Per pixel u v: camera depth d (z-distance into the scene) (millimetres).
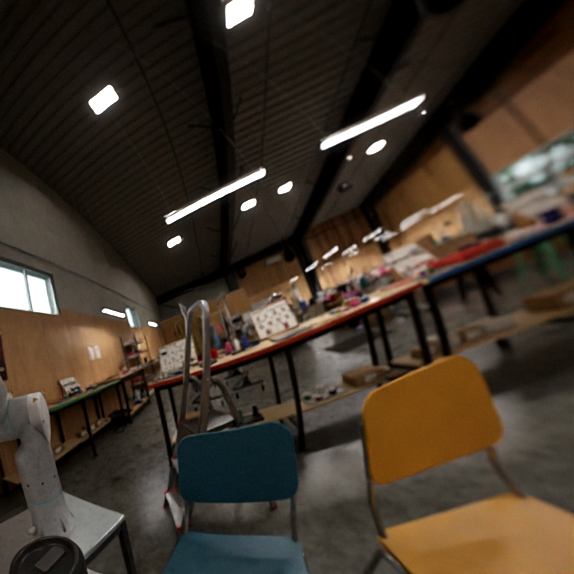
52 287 4115
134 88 2976
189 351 1237
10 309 2980
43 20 1612
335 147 2699
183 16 1324
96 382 4342
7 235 3363
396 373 484
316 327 844
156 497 1334
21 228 3752
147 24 1676
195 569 350
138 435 2932
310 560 310
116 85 2924
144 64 2443
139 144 4369
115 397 4845
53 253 4459
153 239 8452
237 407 2322
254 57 1724
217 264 10940
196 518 940
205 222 7478
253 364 4187
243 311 9164
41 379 3097
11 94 2812
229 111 2672
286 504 629
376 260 4356
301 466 778
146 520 1116
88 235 6671
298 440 1009
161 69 2502
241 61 1888
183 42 1889
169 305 13720
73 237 5610
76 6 1447
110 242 8308
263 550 287
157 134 4093
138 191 5952
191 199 6294
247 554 306
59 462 2745
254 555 291
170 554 761
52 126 3748
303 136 2975
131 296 8651
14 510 1630
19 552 154
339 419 835
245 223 7472
